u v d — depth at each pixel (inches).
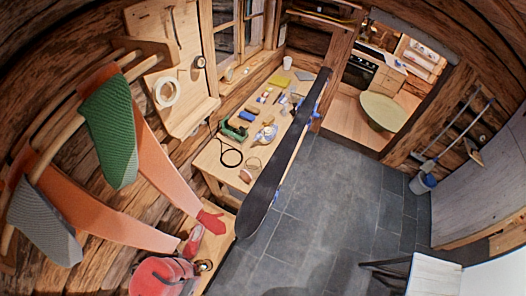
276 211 68.90
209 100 33.99
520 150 21.02
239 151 42.76
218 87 38.01
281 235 63.12
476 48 27.58
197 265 32.33
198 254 41.26
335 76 68.06
